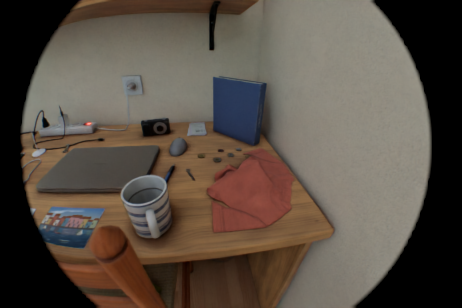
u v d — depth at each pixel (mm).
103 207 390
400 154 233
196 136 734
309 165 477
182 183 478
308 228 360
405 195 223
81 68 699
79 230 328
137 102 812
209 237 341
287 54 553
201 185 473
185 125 835
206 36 729
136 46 702
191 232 349
